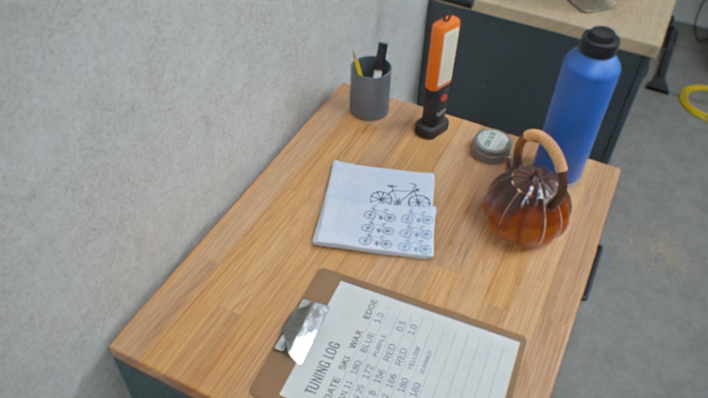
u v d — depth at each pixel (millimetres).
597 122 1030
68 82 694
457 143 1209
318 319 921
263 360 882
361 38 1406
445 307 951
